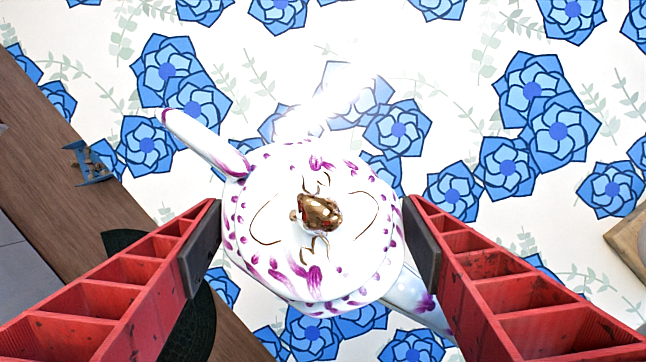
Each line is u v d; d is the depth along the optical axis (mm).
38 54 416
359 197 83
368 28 398
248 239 83
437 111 398
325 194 77
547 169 395
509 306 69
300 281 80
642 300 396
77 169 1339
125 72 412
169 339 1343
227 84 408
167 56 409
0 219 1262
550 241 398
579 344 61
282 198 80
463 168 399
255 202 84
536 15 389
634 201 392
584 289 398
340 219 52
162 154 414
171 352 1344
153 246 85
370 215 83
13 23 416
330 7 399
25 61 418
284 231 78
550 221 397
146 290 65
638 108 388
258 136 408
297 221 73
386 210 87
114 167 418
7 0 416
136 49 411
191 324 1335
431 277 80
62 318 58
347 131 403
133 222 1337
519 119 394
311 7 400
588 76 389
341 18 399
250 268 84
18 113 1341
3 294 1083
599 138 391
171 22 408
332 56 401
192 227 88
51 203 1349
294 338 416
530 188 397
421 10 394
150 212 418
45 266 1280
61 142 1337
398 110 400
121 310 68
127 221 1338
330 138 405
